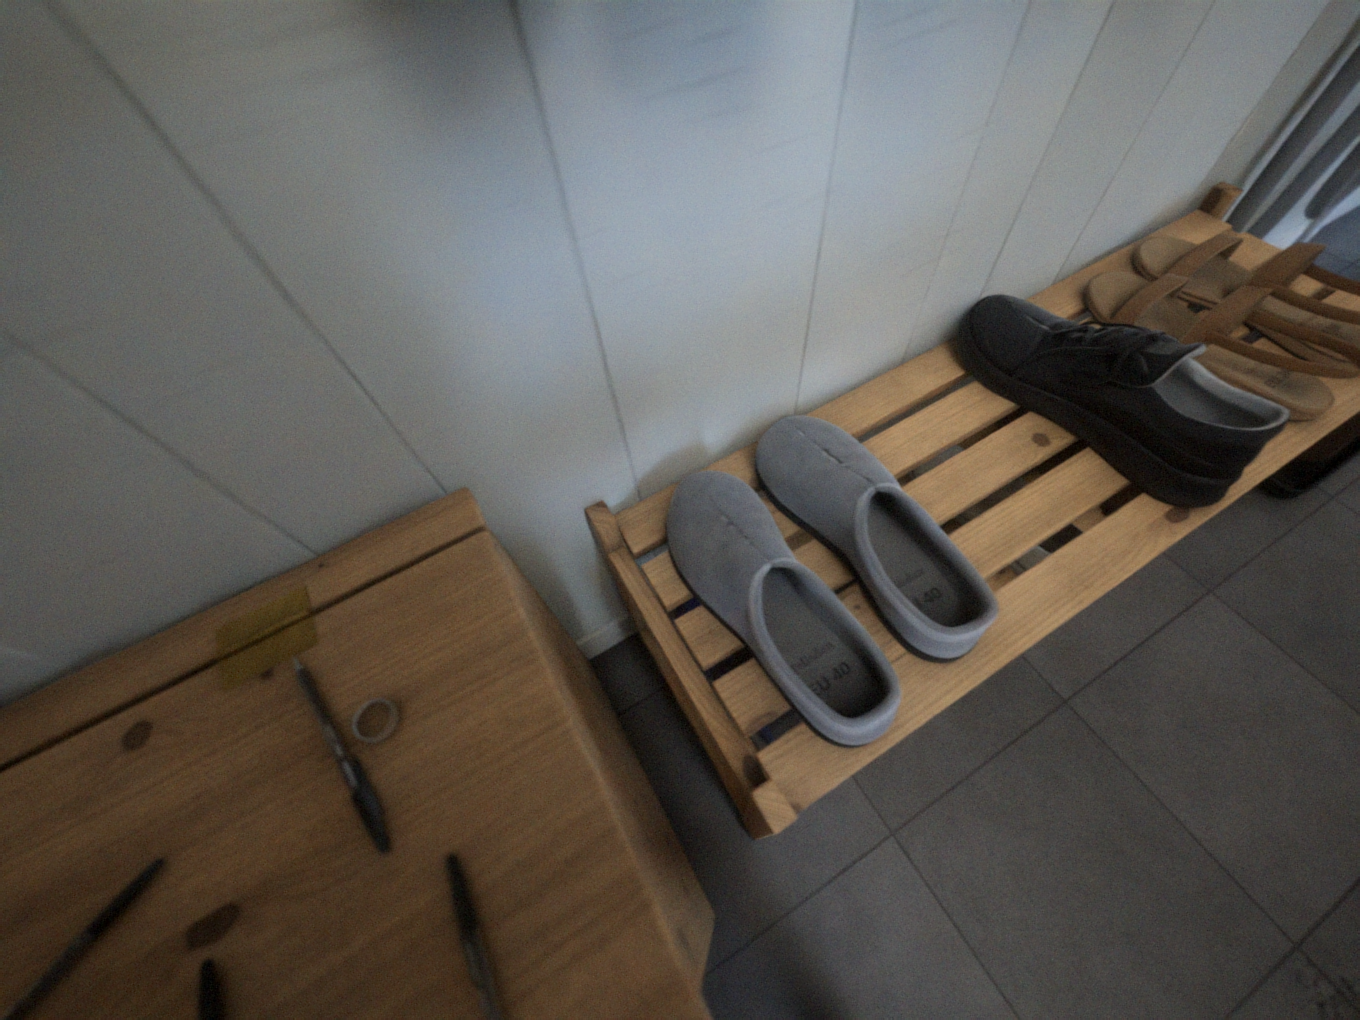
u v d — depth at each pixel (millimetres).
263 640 363
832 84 347
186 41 201
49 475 280
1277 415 450
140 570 344
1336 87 651
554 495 502
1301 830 649
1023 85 432
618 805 360
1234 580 811
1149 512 514
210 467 320
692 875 616
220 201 238
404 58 235
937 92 394
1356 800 661
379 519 415
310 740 328
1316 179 780
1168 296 642
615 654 813
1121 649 770
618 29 267
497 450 426
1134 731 715
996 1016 582
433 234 291
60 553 311
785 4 298
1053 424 574
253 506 352
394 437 369
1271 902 617
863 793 698
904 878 650
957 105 412
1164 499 513
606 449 493
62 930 286
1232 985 583
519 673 341
